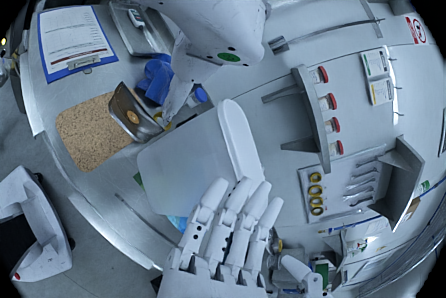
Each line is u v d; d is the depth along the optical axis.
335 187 0.619
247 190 0.110
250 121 0.635
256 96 0.565
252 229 0.109
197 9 0.076
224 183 0.101
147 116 0.259
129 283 0.705
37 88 0.115
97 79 0.254
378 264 1.041
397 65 0.199
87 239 0.617
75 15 0.149
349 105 0.420
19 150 0.306
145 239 0.274
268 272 0.831
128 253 0.279
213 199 0.098
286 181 0.734
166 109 0.354
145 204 0.307
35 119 0.146
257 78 0.523
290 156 0.650
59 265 0.235
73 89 0.198
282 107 0.549
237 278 0.077
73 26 0.159
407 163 0.267
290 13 0.329
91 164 0.220
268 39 0.422
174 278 0.055
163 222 0.331
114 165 0.268
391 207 0.402
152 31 0.419
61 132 0.172
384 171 0.448
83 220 0.647
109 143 0.265
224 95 0.612
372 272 1.042
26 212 0.209
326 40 0.334
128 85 0.336
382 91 0.295
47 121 0.145
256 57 0.138
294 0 0.271
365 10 0.155
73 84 0.198
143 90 0.379
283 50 0.384
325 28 0.297
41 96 0.128
